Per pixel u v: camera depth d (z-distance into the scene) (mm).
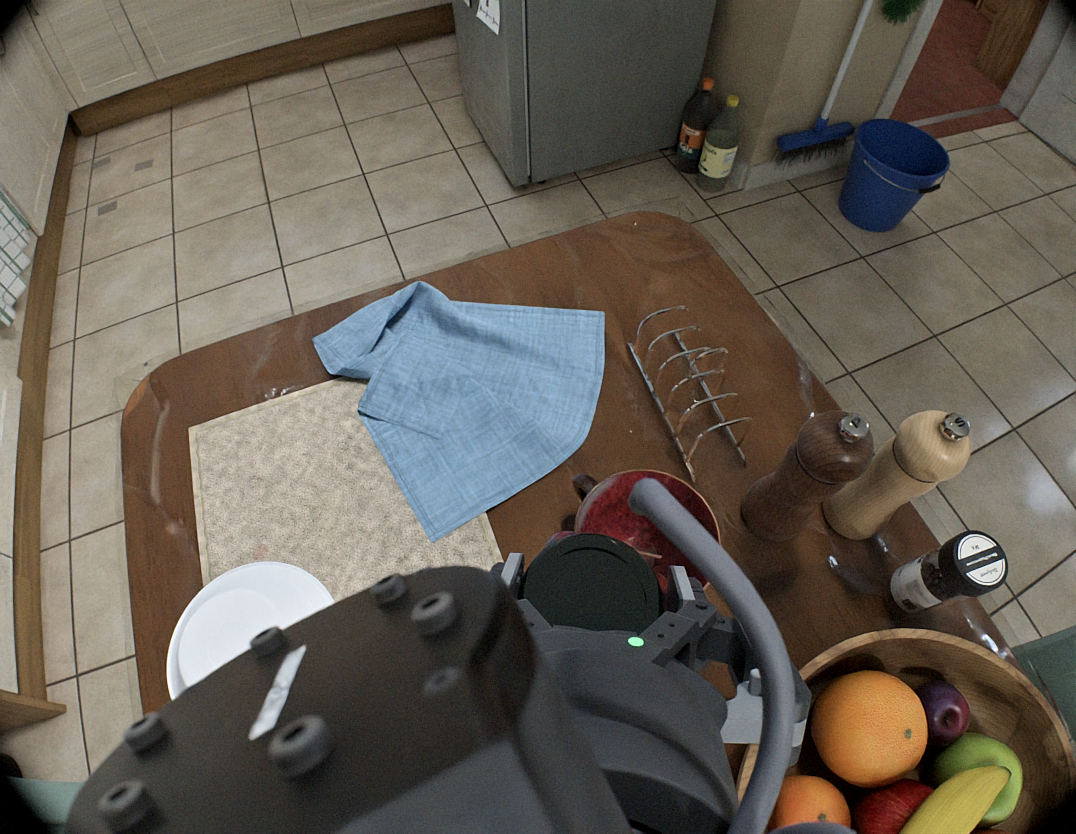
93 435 1399
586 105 1664
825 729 366
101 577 1207
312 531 497
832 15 1411
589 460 536
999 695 379
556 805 52
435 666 54
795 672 180
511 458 537
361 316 613
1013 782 328
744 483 523
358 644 69
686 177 1900
